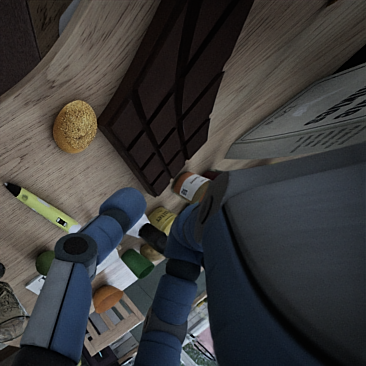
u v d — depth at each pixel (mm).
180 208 661
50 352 60
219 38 298
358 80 507
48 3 753
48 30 769
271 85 472
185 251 97
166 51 264
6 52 419
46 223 401
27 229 387
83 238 93
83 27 235
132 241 641
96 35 244
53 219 359
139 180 448
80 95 267
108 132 302
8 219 350
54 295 72
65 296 72
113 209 110
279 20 384
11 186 299
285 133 509
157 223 556
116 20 250
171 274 103
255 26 365
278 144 516
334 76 526
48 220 398
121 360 1985
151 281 2323
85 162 350
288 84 498
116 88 286
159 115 314
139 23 265
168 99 305
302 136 499
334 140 494
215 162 575
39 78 233
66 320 66
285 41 417
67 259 85
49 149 302
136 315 1133
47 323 65
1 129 249
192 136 395
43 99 248
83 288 77
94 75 261
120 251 646
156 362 89
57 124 265
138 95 274
